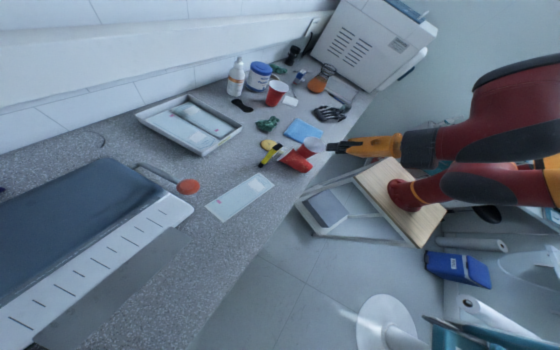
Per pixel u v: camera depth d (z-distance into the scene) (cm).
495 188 38.7
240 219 45.0
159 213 34.6
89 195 26.7
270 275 116.4
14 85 26.3
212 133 54.8
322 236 126.4
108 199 27.2
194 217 41.6
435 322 90.0
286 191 54.1
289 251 128.6
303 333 106.8
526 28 92.6
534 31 92.2
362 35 88.6
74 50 28.2
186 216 38.3
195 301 34.2
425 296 148.9
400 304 136.6
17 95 27.4
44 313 24.0
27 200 24.0
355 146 39.8
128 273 28.8
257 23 54.4
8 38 23.7
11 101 27.4
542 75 22.7
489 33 99.6
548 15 86.8
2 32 23.8
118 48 32.4
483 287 136.6
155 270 30.1
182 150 49.0
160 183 42.7
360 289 132.6
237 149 55.6
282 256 125.1
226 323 97.0
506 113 24.1
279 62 92.9
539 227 142.0
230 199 46.6
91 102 40.1
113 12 31.1
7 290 20.5
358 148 39.2
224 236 41.7
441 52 114.7
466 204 147.4
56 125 38.5
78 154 39.8
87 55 29.9
